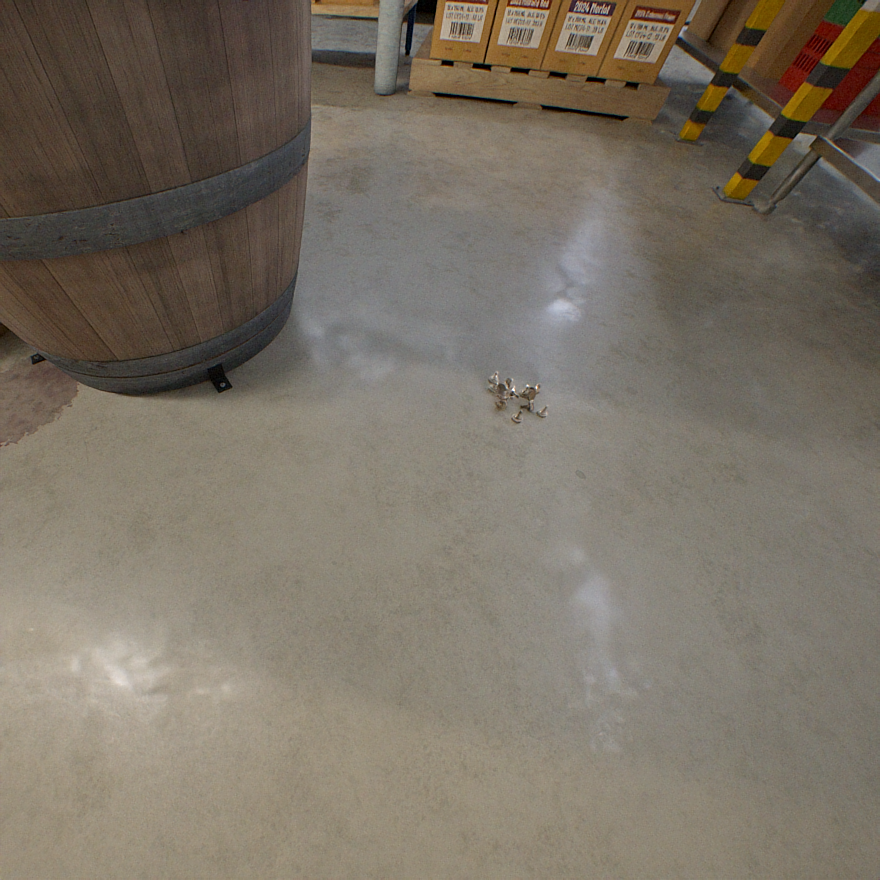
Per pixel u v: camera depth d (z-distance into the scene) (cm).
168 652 46.1
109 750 40.8
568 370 71.6
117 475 58.5
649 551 53.3
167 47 29.6
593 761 40.7
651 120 152.4
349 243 93.5
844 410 68.6
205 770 40.1
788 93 118.9
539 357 73.2
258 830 37.6
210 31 30.8
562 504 56.9
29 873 35.2
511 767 40.5
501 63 149.7
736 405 68.4
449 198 108.2
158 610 48.6
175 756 40.7
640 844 36.9
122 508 55.7
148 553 52.3
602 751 41.2
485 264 89.8
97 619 47.8
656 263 93.3
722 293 87.5
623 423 65.3
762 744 41.3
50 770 39.6
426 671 45.5
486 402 66.8
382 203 105.5
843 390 71.5
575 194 113.0
